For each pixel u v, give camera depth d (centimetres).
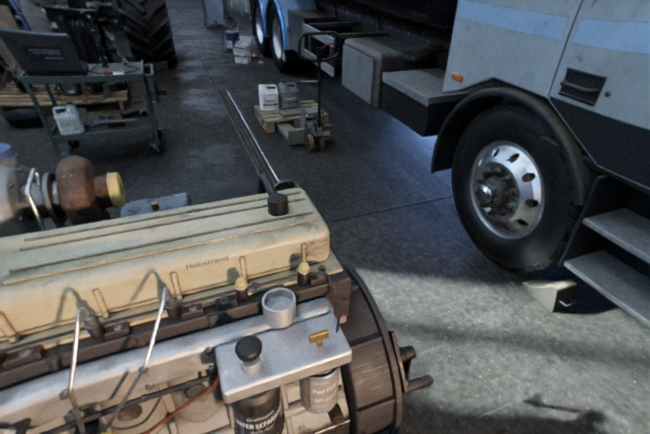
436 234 312.3
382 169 403.9
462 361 215.8
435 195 362.7
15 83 518.2
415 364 213.5
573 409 195.6
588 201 195.3
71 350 67.8
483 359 217.2
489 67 239.3
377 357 100.1
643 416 196.8
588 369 214.3
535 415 192.0
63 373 67.1
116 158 408.7
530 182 237.5
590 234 211.7
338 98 593.7
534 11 204.2
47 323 68.8
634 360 221.0
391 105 370.2
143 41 650.0
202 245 75.8
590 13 179.7
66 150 421.0
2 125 467.3
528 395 200.3
